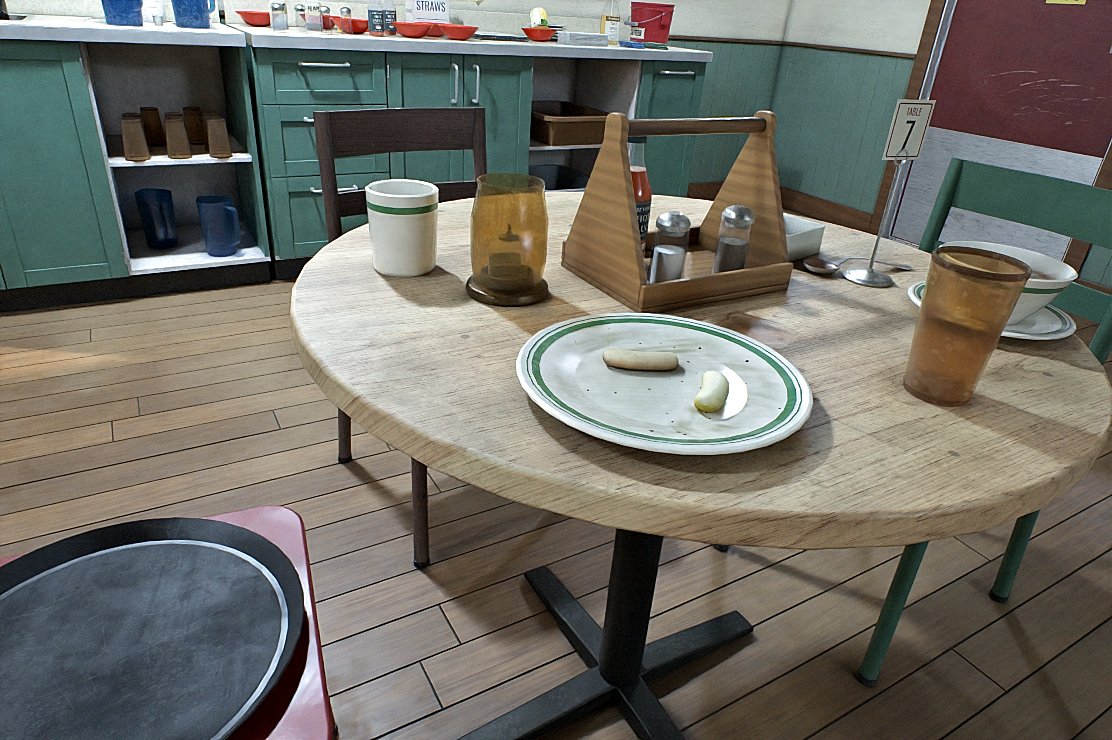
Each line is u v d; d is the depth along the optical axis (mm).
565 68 3568
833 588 1476
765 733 1166
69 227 2328
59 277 2367
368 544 1503
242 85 2441
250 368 2155
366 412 581
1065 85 3069
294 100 2503
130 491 1606
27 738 600
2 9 2264
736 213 832
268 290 2712
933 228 1434
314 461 1753
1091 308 1224
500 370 640
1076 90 3038
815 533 487
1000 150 3343
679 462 527
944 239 3652
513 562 1483
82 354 2164
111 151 2477
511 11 3342
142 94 2723
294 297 760
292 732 625
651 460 527
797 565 1532
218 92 2848
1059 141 3127
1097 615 1457
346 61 2535
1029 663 1333
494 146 2969
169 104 2781
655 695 1217
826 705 1221
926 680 1282
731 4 3948
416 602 1368
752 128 848
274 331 2395
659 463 525
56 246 2332
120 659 675
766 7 4077
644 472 513
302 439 1835
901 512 492
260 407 1960
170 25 2413
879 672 1291
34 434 1778
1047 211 1284
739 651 1313
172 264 2565
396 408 570
